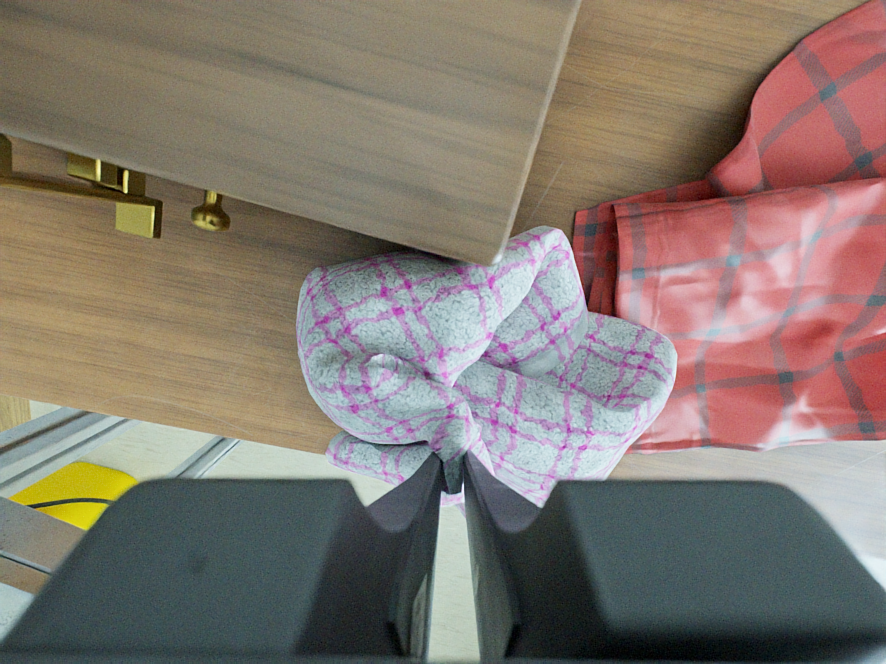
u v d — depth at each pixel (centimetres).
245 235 19.9
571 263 15.5
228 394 22.4
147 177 19.3
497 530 6.1
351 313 12.8
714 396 21.3
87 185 11.2
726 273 17.3
